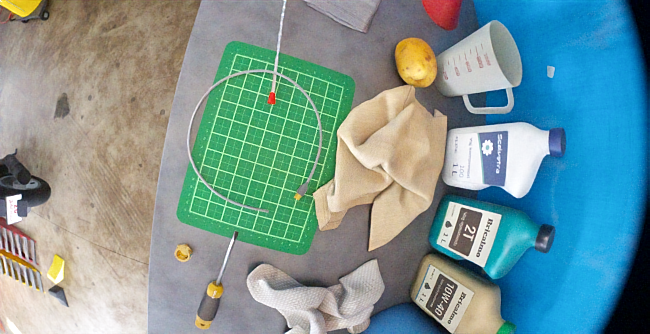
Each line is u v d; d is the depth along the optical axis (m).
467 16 0.352
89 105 1.223
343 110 0.338
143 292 1.182
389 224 0.320
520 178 0.165
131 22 1.243
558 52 0.138
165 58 1.234
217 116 0.337
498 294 0.155
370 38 0.346
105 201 1.202
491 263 0.176
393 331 0.264
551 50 0.154
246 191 0.334
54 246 1.186
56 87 1.227
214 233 0.331
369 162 0.296
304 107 0.338
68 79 1.229
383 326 0.287
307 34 0.345
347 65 0.344
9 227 1.126
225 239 0.333
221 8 0.347
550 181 0.160
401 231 0.334
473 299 0.180
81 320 1.162
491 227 0.199
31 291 1.162
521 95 0.243
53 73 1.231
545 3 0.139
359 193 0.305
